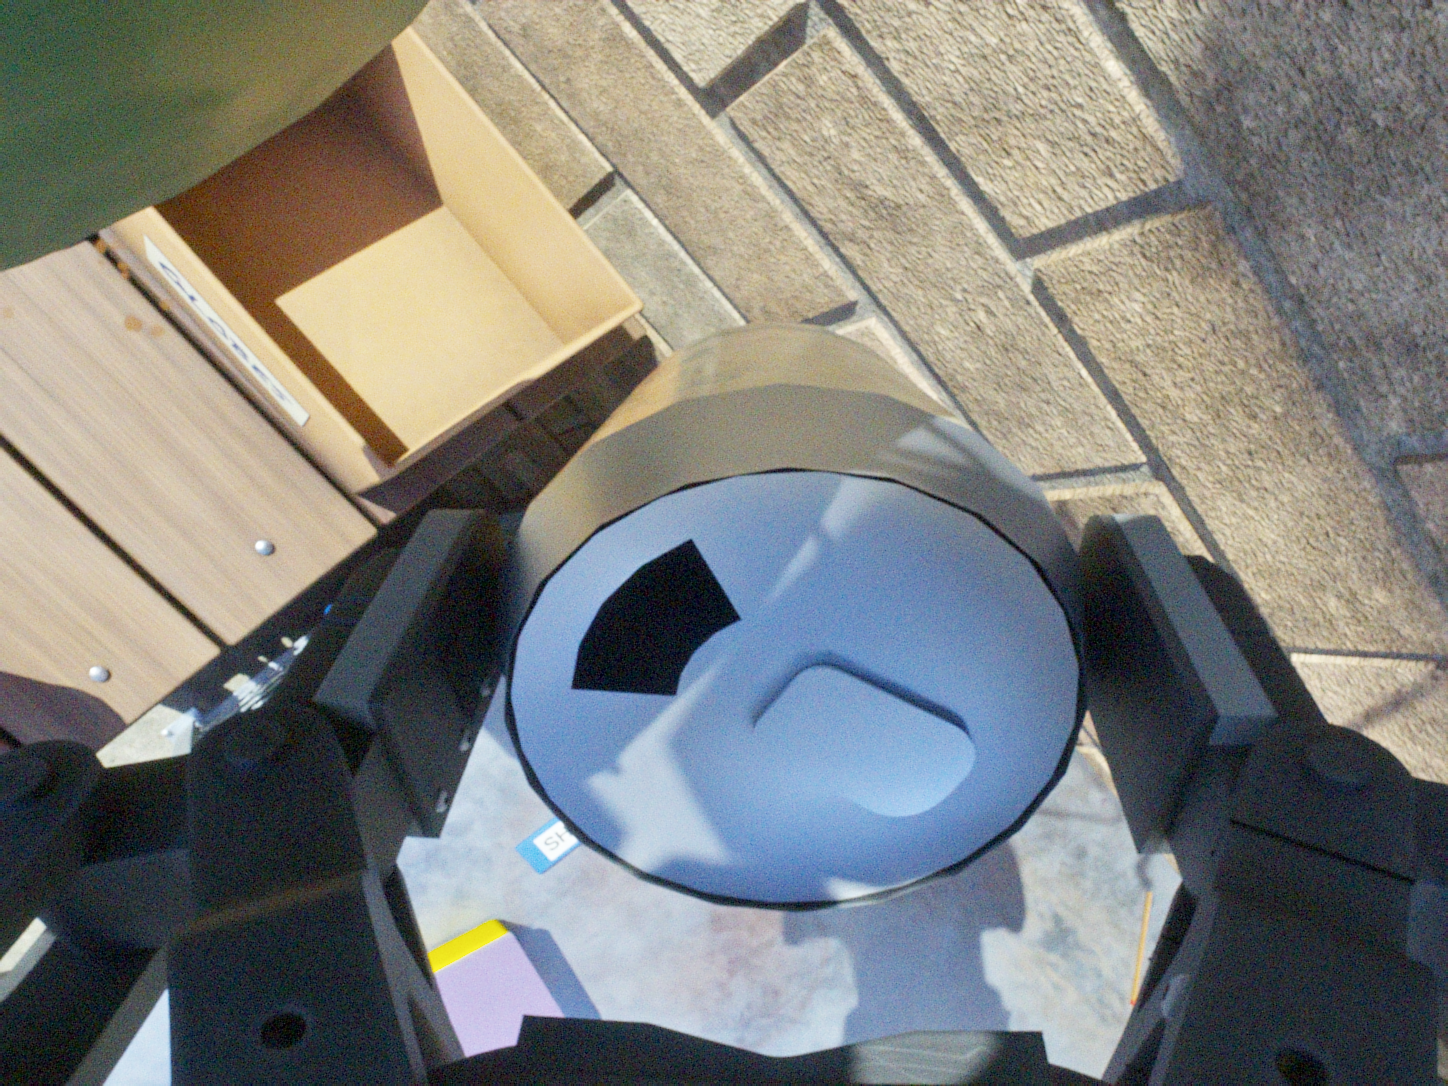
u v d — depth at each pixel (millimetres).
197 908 60
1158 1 242
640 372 611
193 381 440
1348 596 358
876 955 521
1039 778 93
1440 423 280
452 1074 52
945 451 92
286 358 369
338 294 471
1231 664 80
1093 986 604
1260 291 290
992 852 565
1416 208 238
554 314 507
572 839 439
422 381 489
